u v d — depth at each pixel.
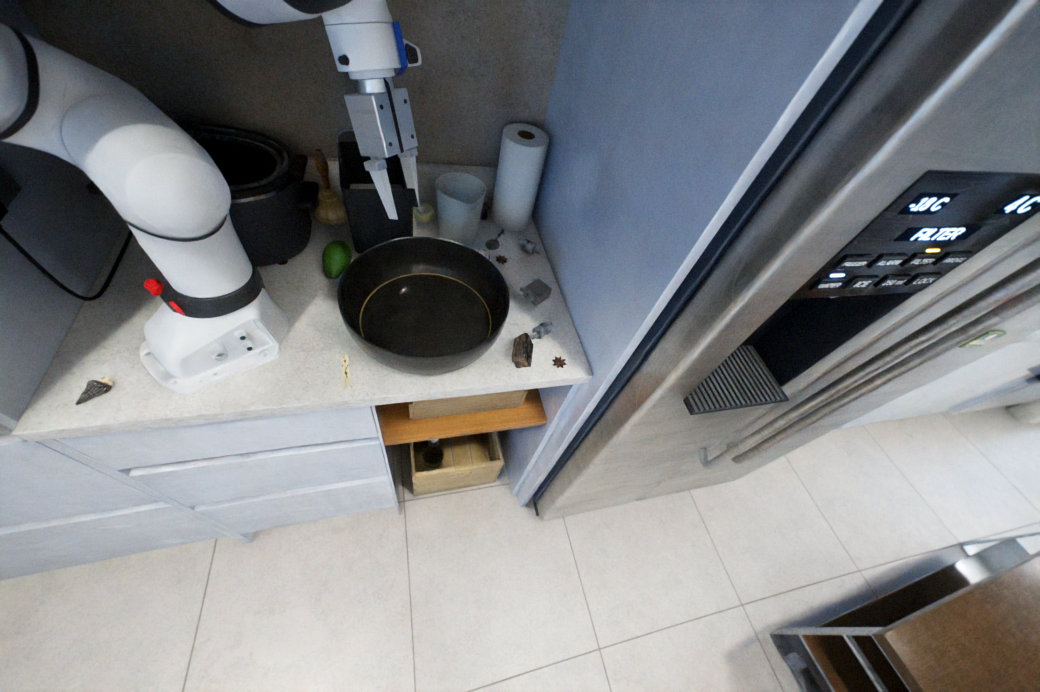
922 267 0.532
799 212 0.428
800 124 0.420
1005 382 1.825
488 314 0.867
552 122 0.936
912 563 1.704
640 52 0.598
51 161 0.685
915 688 1.039
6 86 0.363
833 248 0.454
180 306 0.603
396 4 0.750
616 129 0.676
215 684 1.108
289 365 0.713
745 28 0.426
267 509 1.095
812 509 1.766
